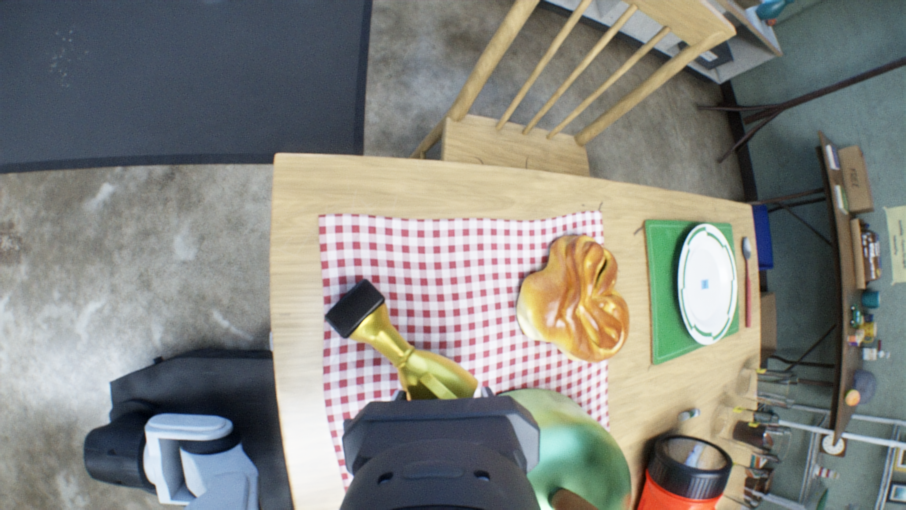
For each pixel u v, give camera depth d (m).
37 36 0.629
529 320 0.345
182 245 0.844
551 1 1.356
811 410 1.403
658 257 0.455
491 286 0.360
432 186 0.349
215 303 0.866
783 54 1.558
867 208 1.040
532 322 0.343
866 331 1.060
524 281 0.360
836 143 1.336
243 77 0.947
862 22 1.015
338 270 0.306
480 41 1.295
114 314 0.737
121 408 0.581
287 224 0.295
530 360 0.367
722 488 0.317
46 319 0.634
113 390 0.593
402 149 1.125
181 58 0.868
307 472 0.272
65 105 0.694
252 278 0.915
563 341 0.346
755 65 1.615
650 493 0.383
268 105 0.973
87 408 0.656
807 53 1.399
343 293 0.306
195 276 0.851
